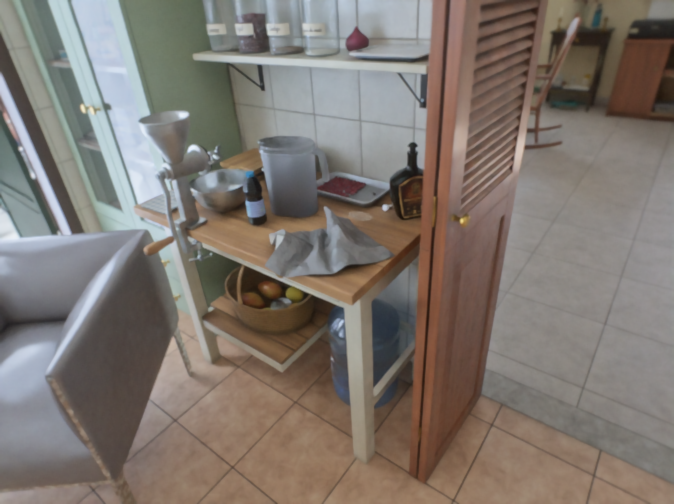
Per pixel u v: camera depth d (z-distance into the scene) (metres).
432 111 0.815
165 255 1.991
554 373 1.780
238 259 1.406
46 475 1.152
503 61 0.916
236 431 1.648
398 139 1.417
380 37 1.295
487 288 1.313
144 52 1.456
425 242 0.966
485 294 1.316
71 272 1.467
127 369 1.286
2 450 1.137
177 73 1.570
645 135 4.056
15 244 1.512
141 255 1.452
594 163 3.580
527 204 3.047
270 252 1.202
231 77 1.759
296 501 1.411
